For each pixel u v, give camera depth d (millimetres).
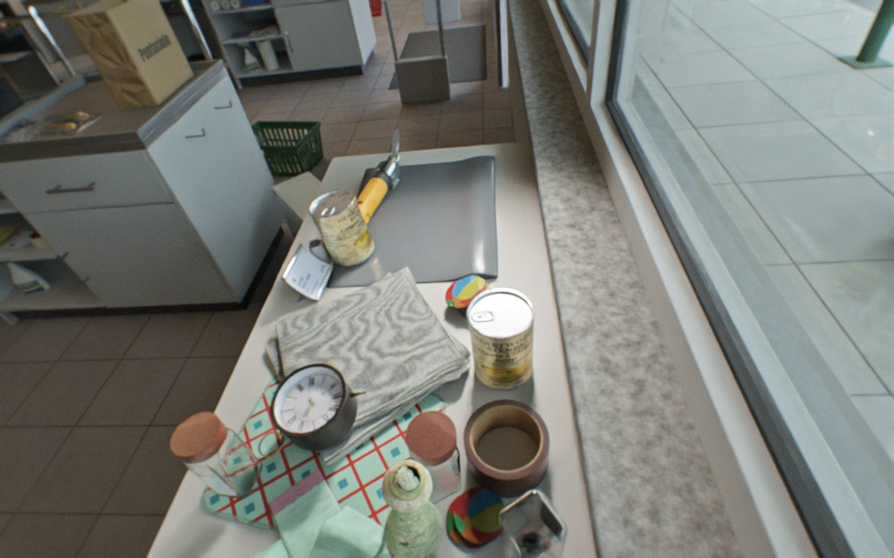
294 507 524
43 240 1825
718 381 459
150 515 1413
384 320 694
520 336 539
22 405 1787
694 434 483
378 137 3122
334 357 658
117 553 1341
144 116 1575
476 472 499
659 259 594
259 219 2100
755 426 422
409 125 3201
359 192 1008
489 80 3623
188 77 1803
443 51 3228
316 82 4062
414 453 436
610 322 604
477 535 476
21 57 1700
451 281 771
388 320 693
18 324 2144
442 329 666
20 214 2079
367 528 484
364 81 3938
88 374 1864
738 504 404
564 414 572
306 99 3793
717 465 441
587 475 468
